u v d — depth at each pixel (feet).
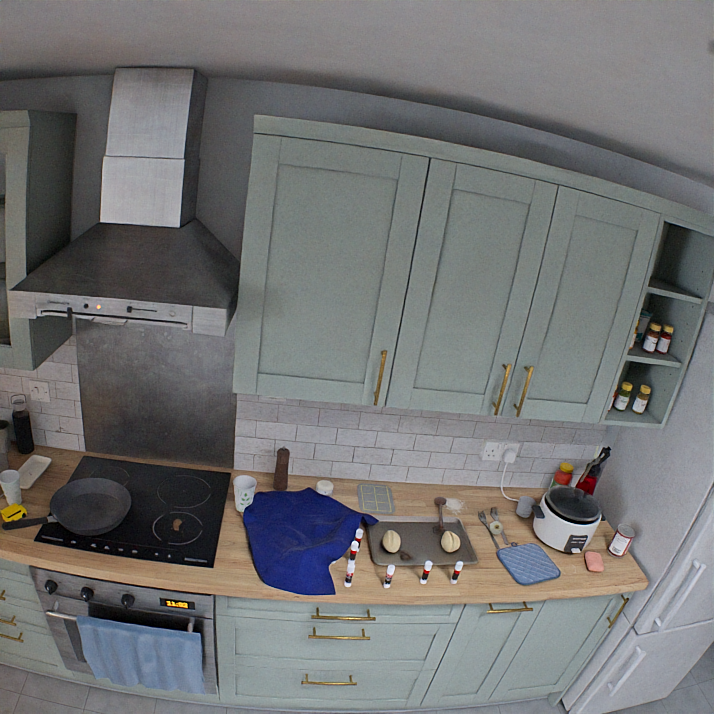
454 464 6.742
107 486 5.522
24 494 5.201
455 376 5.062
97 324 5.580
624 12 1.269
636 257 4.681
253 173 4.124
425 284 4.637
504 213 4.453
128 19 2.233
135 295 4.071
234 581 4.751
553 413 5.311
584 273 4.738
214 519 5.516
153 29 2.509
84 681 5.818
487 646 5.657
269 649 5.336
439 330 4.855
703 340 5.105
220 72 4.308
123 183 4.349
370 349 4.846
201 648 4.883
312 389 4.961
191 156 4.634
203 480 6.127
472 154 4.150
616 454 6.599
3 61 3.174
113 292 4.051
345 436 6.427
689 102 2.071
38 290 3.935
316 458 6.522
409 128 5.063
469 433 6.568
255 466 6.499
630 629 5.602
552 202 4.413
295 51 3.070
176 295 4.138
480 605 5.267
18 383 5.767
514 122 5.002
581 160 5.302
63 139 4.450
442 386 5.094
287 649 5.355
